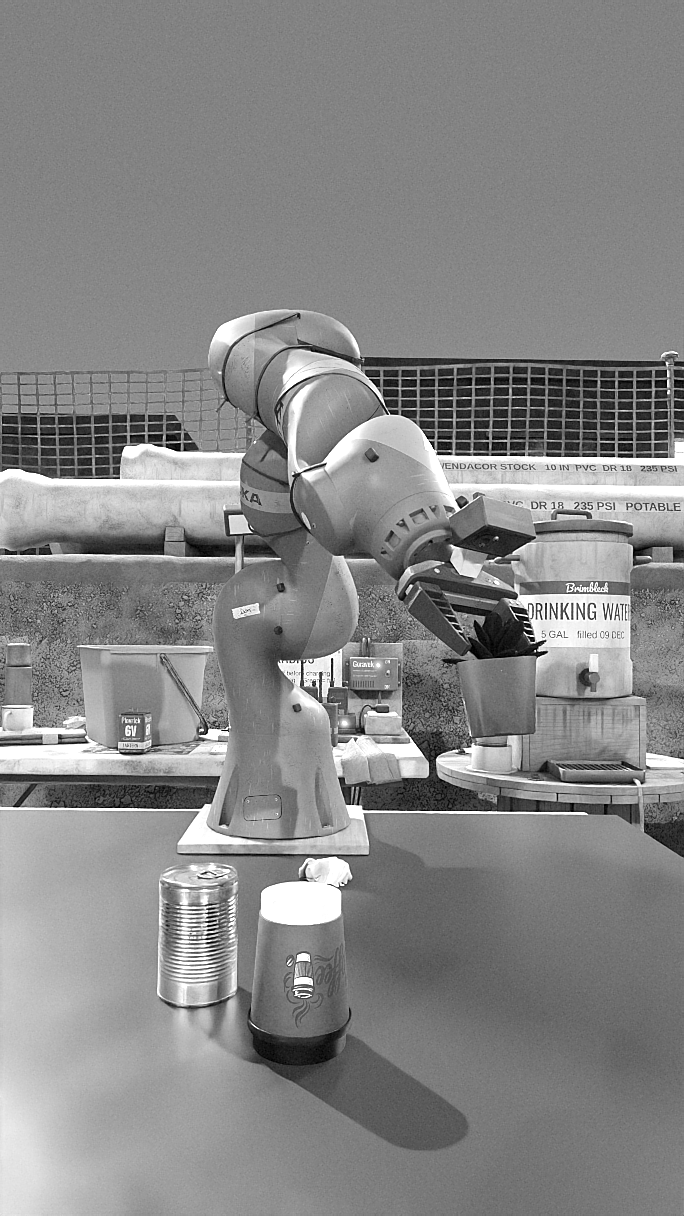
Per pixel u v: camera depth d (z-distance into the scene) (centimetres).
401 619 333.9
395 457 88.5
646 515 363.6
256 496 128.6
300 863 124.3
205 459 414.8
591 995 80.2
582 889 113.2
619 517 363.6
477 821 153.0
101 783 211.9
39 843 134.1
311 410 100.6
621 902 107.9
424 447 91.0
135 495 363.0
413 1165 54.4
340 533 89.8
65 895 108.3
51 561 332.2
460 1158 55.2
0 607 330.9
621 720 218.5
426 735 326.3
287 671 266.0
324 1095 62.5
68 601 330.9
